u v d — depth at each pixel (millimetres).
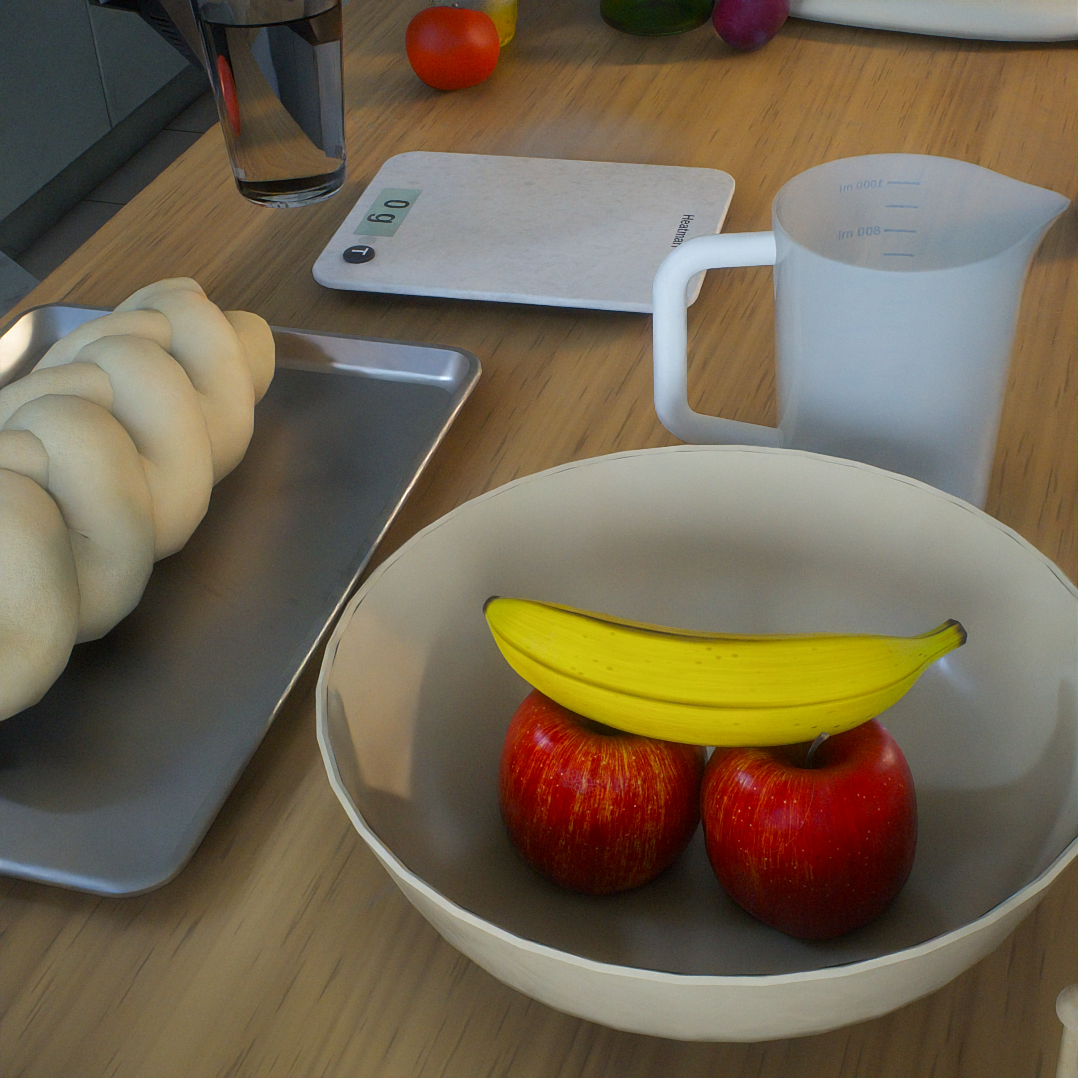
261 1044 630
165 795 728
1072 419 910
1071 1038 501
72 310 1016
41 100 2964
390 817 660
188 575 842
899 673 626
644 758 632
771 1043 620
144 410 824
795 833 610
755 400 939
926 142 1169
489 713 728
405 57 1325
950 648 646
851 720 626
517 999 640
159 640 806
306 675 784
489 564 740
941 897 646
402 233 1067
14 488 751
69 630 740
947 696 717
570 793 632
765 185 1132
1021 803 664
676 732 626
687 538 765
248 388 888
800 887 618
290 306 1041
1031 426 907
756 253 786
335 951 662
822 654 619
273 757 745
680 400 831
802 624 757
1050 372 946
